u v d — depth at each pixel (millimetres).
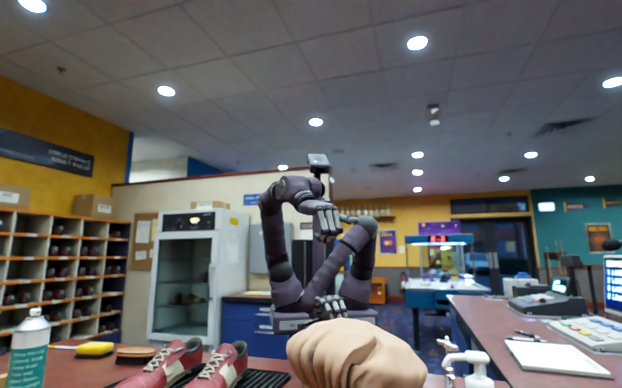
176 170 5460
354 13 2256
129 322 3597
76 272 3186
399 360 571
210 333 2665
